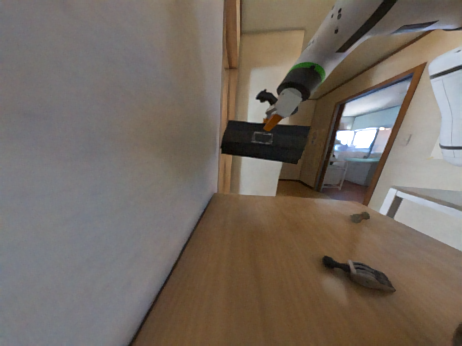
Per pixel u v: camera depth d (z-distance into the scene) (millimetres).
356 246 228
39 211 54
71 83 61
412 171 1195
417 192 459
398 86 2169
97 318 82
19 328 51
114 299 93
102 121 75
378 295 152
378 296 151
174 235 181
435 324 128
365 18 221
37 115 51
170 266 177
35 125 51
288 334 118
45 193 55
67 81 59
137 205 108
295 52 1232
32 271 53
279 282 163
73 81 61
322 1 951
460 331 88
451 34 1030
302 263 191
